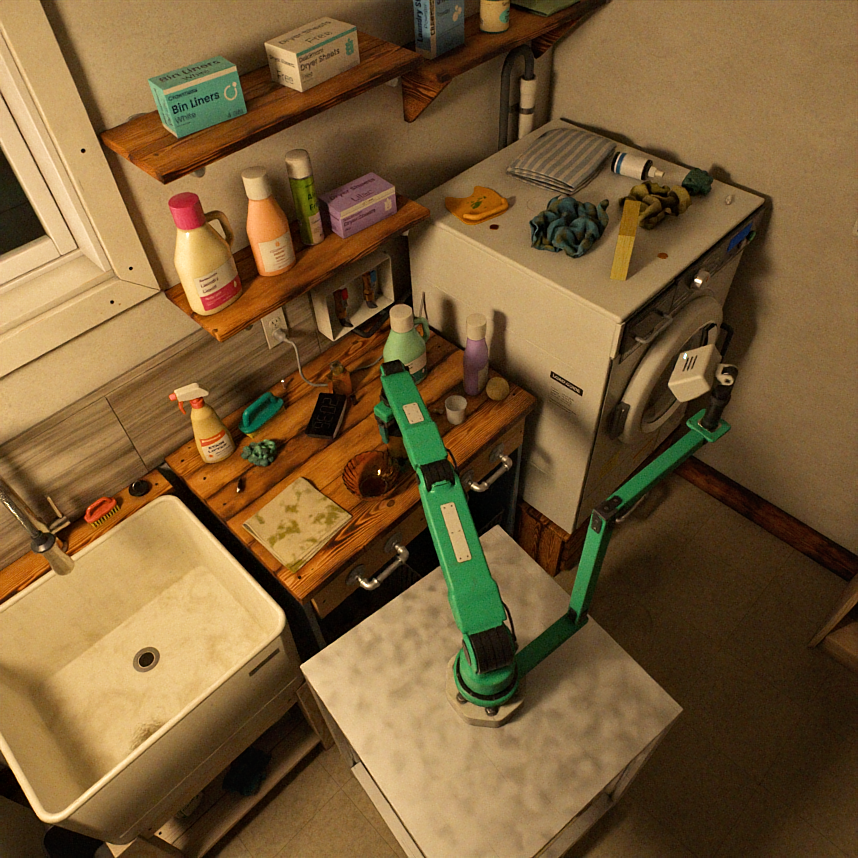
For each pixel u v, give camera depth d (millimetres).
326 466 1854
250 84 1453
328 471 1843
